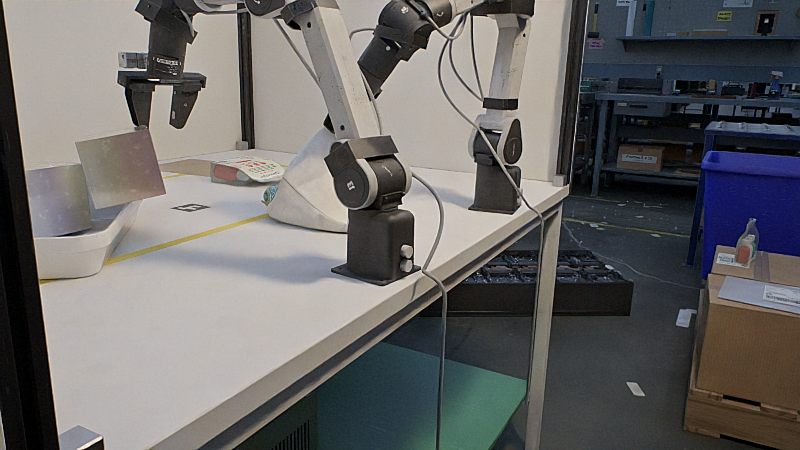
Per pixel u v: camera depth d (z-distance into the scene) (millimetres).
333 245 938
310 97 1845
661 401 2036
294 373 581
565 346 2424
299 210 1015
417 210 1188
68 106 1445
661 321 2701
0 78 312
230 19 1857
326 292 741
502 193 1185
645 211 4893
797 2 5011
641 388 2117
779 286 1916
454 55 1598
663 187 5979
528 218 1233
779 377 1738
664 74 5593
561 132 1477
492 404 1557
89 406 483
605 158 6587
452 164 1666
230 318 657
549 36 1473
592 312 2729
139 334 612
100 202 908
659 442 1808
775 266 2136
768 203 2578
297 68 1846
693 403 1847
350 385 1629
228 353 577
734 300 1786
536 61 1500
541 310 1585
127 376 530
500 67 1165
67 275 758
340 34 791
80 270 759
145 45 1606
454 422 1472
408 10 964
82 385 514
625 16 5653
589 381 2154
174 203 1186
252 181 1434
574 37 1424
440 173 1624
